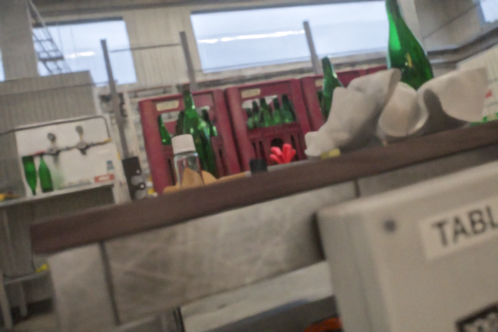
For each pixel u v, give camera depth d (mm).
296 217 227
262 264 217
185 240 207
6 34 3222
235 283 212
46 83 3099
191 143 542
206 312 1964
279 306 1797
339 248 202
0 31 3211
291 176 225
